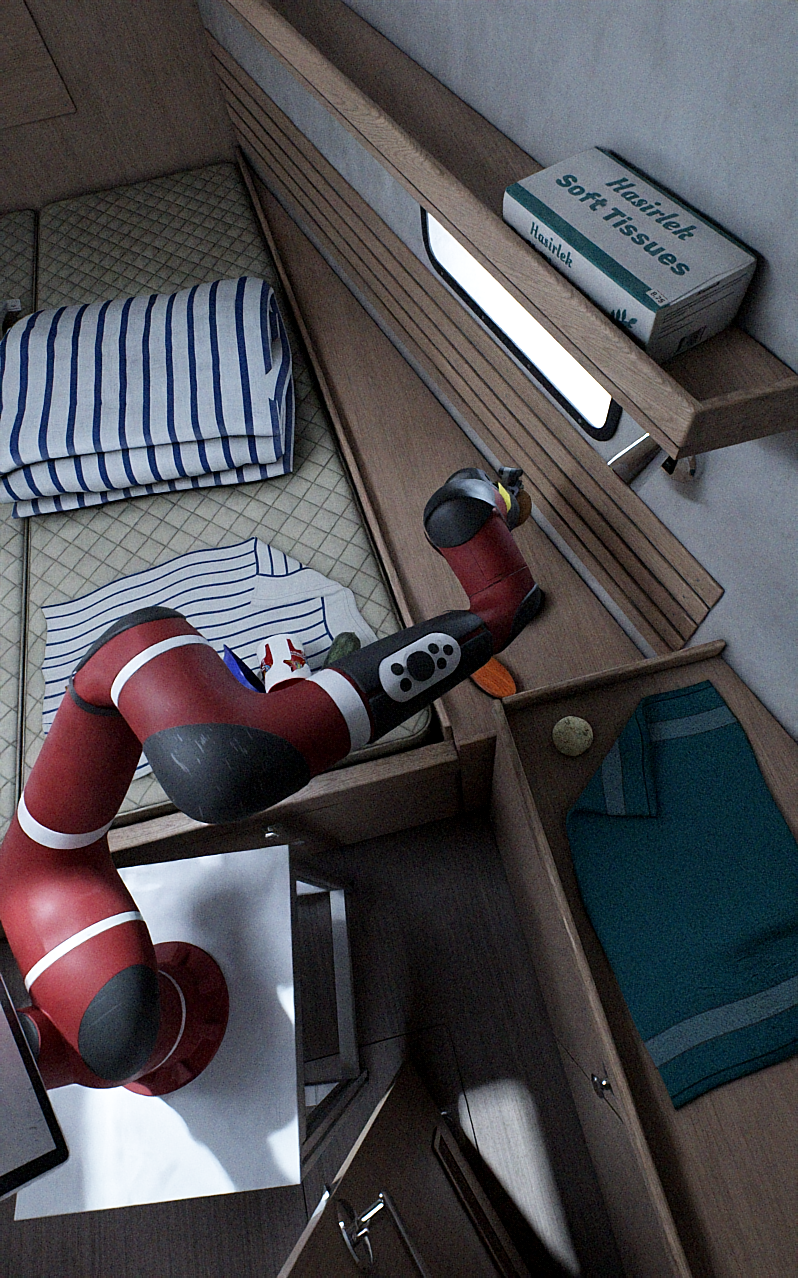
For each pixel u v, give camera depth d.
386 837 1.753
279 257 1.727
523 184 0.647
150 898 1.104
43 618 1.305
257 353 1.353
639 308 0.566
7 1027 0.661
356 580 1.282
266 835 1.273
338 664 0.648
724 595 0.869
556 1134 1.435
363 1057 1.532
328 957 1.634
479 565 0.779
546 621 1.216
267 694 0.612
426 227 1.123
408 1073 1.403
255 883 1.100
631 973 0.768
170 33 1.733
